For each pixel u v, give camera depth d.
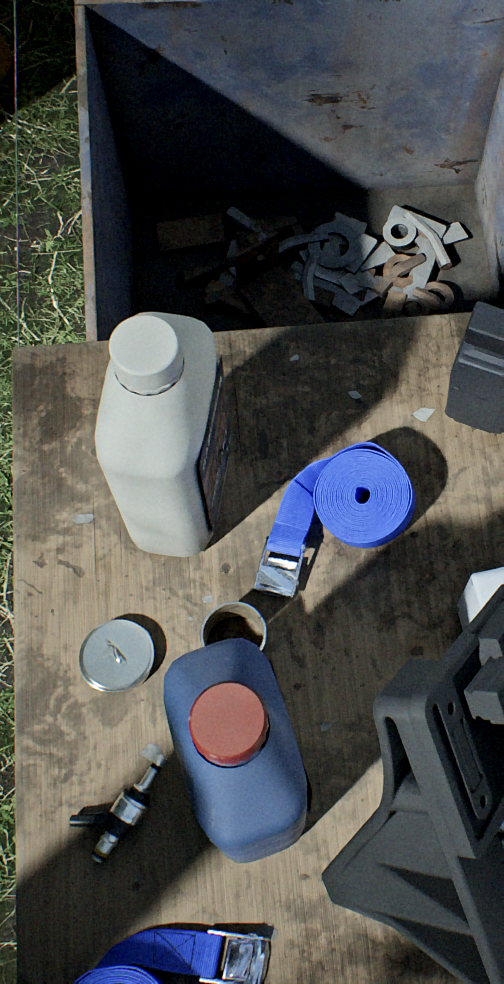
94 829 0.759
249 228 1.688
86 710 0.788
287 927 0.748
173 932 0.734
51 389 0.878
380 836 0.350
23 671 0.794
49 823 0.757
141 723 0.789
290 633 0.824
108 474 0.691
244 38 1.427
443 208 1.767
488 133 1.661
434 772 0.297
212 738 0.563
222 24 1.399
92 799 0.766
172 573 0.832
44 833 0.755
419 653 0.828
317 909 0.755
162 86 1.484
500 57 1.529
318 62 1.486
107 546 0.835
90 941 0.733
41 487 0.846
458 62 1.526
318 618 0.831
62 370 0.885
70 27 2.062
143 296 1.651
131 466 0.676
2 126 1.966
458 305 1.703
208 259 1.687
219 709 0.569
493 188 1.661
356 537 0.830
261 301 1.632
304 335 0.920
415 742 0.295
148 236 1.691
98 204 1.287
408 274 1.714
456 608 0.845
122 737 0.784
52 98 1.998
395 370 0.916
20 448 0.857
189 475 0.701
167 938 0.732
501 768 0.322
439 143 1.682
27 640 0.802
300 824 0.662
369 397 0.904
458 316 0.942
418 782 0.301
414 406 0.906
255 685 0.610
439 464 0.888
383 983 0.742
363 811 0.782
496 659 0.312
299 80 1.512
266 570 0.831
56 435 0.864
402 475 0.838
